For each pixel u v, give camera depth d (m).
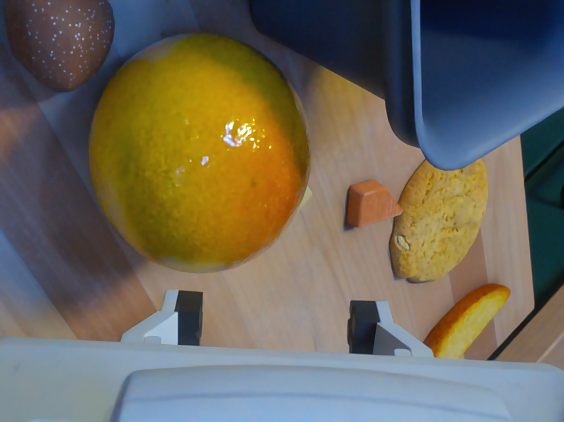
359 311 0.276
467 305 0.602
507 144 0.570
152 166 0.275
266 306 0.461
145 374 0.113
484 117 0.306
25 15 0.278
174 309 0.268
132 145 0.278
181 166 0.273
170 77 0.280
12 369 0.218
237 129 0.277
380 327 0.268
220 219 0.283
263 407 0.105
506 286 0.653
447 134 0.295
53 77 0.289
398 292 0.549
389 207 0.485
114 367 0.222
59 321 0.368
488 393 0.115
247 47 0.303
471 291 0.617
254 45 0.382
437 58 0.339
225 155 0.275
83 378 0.216
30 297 0.352
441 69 0.331
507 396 0.223
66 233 0.352
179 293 0.278
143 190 0.279
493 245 0.613
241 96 0.280
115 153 0.283
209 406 0.105
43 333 0.364
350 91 0.440
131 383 0.111
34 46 0.283
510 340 0.810
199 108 0.274
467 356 0.654
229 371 0.113
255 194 0.285
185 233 0.285
